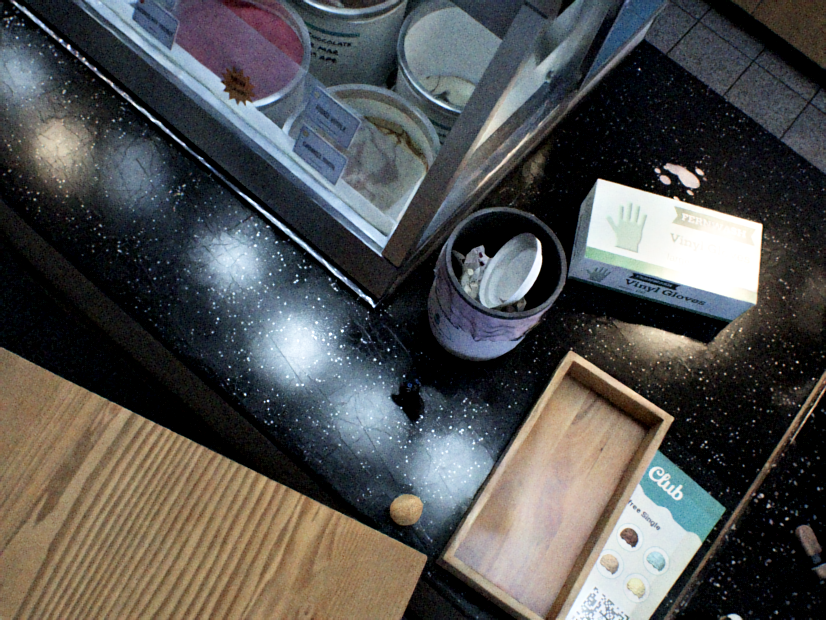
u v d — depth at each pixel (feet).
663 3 4.083
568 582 3.091
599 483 3.299
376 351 3.416
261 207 3.545
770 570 3.420
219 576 2.487
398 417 3.324
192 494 2.565
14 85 3.650
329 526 2.585
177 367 4.718
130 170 3.571
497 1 2.609
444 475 3.261
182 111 3.524
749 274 3.537
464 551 3.126
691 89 4.180
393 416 3.322
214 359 3.308
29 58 3.712
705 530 3.324
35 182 3.488
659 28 7.891
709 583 3.364
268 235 3.547
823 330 3.757
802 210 3.994
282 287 3.465
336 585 2.523
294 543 2.552
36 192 3.472
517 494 3.235
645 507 3.327
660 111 4.099
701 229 3.589
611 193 3.594
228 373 3.295
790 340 3.712
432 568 3.120
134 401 5.869
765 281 3.811
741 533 3.462
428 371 3.415
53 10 3.657
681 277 3.484
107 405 2.631
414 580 2.561
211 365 3.297
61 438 2.573
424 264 3.599
